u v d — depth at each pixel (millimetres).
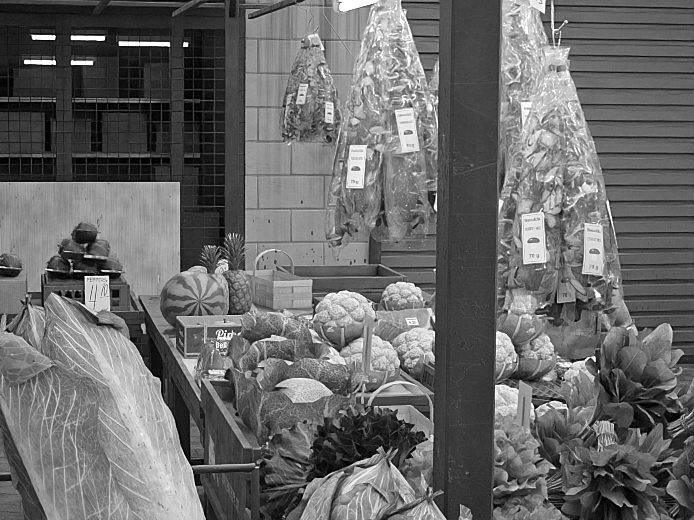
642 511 2768
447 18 1487
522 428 2848
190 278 4922
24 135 10461
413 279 9515
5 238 7975
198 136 10693
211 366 4130
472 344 1508
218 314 4942
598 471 2783
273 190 9238
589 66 9599
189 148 10689
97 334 1323
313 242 9322
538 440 3397
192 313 4895
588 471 2790
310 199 9288
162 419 1351
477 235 1497
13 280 5519
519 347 4131
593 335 4904
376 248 9351
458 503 1522
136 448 1306
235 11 7082
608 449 2763
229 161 7189
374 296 6536
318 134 6027
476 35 1477
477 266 1501
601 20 9584
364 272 7013
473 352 1509
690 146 9785
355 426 2805
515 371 4142
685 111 9754
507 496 2840
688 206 9824
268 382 3142
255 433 3207
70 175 8984
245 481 3071
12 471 1318
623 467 2735
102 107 10859
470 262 1499
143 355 9636
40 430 1286
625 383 3216
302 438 2927
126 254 8106
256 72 9147
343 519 1370
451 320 1501
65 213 8022
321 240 9326
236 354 3638
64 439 1282
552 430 3423
